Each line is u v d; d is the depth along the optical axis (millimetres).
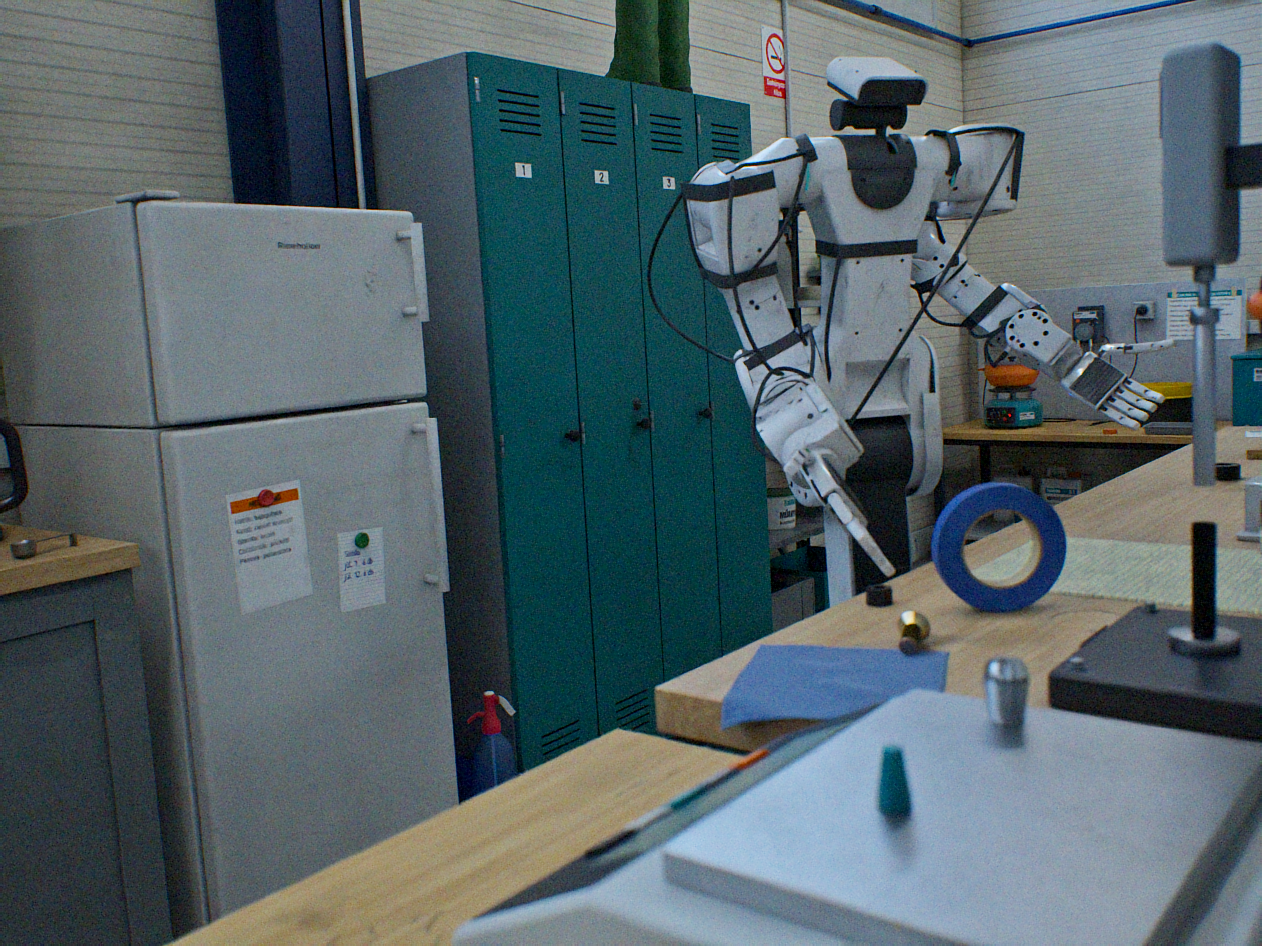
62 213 2406
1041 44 5556
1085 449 5669
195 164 2632
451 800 2401
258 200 2741
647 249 2975
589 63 3654
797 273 4486
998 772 590
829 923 476
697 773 864
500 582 2642
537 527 2691
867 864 501
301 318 2085
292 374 2074
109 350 1996
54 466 2178
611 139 2852
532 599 2685
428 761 2349
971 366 5974
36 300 2139
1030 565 1188
